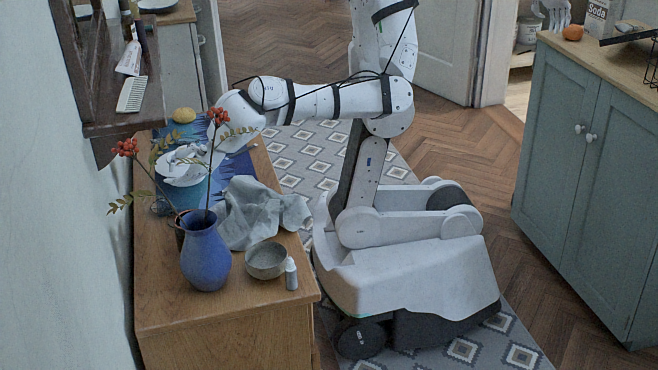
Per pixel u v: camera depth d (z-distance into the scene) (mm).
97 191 1180
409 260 2022
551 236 2438
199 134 1861
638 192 1912
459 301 2119
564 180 2288
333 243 2233
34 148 764
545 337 2235
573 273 2317
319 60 4493
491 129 3546
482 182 3091
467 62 3634
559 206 2348
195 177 1463
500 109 3739
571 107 2173
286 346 1349
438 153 3341
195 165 1399
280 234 1444
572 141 2200
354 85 1431
